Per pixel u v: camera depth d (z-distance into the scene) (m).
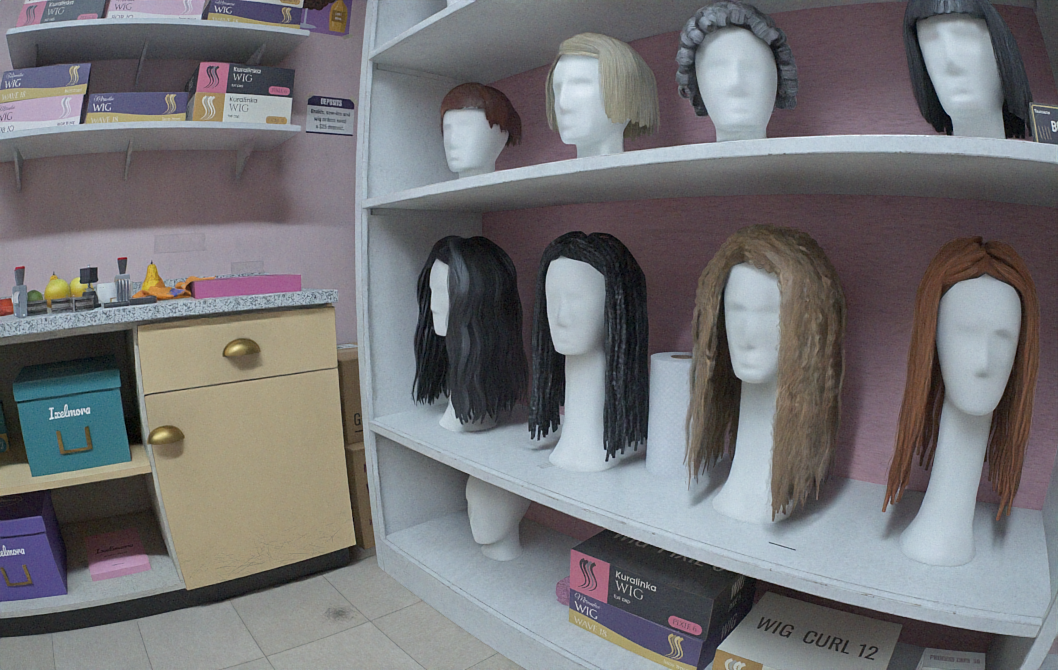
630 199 1.290
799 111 0.974
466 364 1.291
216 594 1.241
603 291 1.055
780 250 0.755
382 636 1.204
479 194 1.203
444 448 1.251
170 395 1.100
